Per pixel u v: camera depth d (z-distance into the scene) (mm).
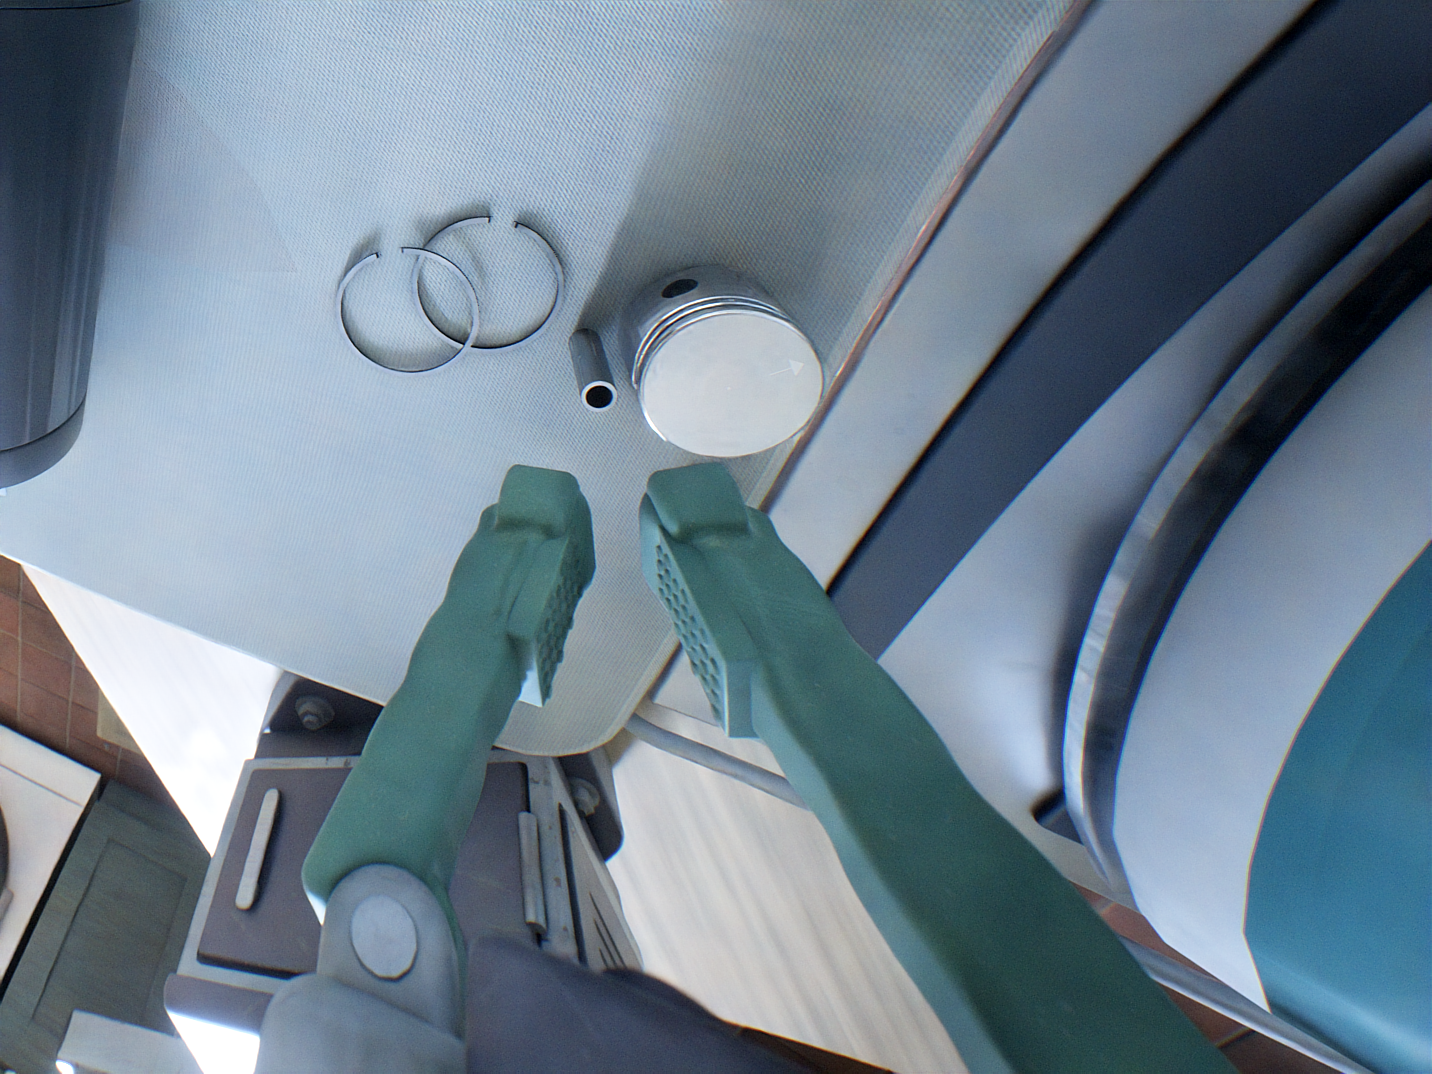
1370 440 162
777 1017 458
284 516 290
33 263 205
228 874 383
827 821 98
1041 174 181
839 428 218
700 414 183
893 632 229
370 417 261
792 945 435
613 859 466
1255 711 180
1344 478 165
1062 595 211
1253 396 175
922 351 203
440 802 108
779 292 197
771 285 197
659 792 435
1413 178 164
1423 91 157
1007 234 187
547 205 215
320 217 244
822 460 223
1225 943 199
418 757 115
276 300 260
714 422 182
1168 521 189
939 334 200
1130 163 175
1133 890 220
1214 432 180
